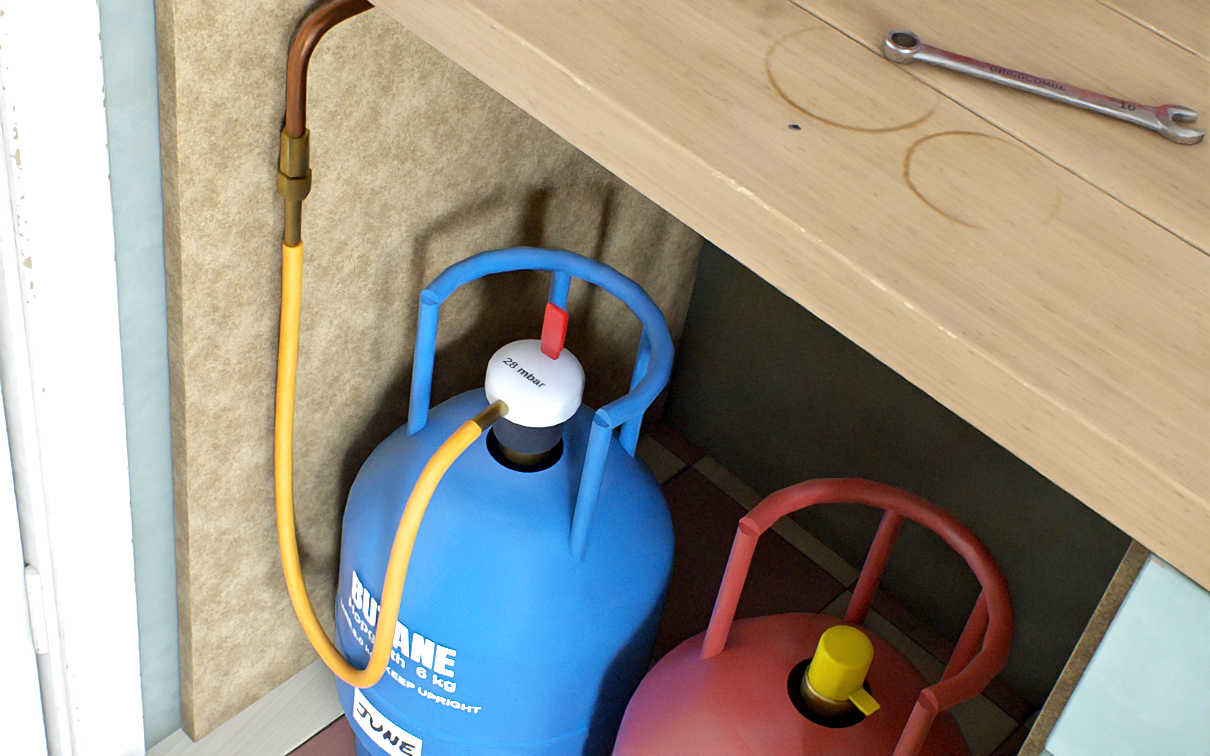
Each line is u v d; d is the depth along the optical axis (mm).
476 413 1313
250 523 1379
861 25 807
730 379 1750
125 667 1384
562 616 1265
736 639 1209
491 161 1335
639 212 1551
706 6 801
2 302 1082
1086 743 727
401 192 1273
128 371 1197
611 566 1281
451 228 1347
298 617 1388
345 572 1336
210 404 1251
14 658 1313
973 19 822
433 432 1302
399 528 1198
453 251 1368
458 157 1300
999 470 1553
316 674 1580
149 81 1057
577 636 1273
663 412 1848
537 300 1508
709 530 1757
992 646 1072
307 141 1113
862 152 739
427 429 1308
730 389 1756
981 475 1571
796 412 1704
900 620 1708
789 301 1642
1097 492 653
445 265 1371
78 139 1025
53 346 1111
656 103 745
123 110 1055
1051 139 763
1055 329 676
